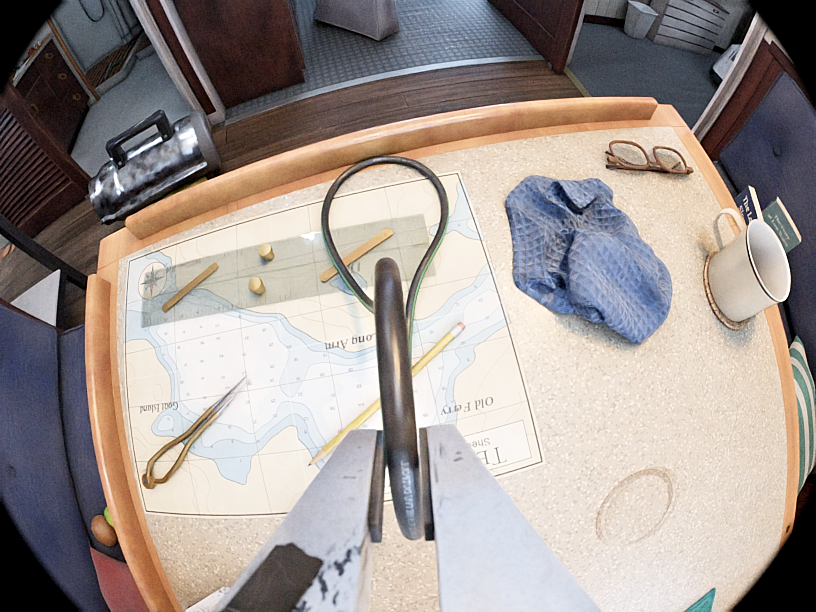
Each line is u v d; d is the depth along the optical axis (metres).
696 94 1.435
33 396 0.445
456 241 0.337
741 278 0.250
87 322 0.294
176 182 1.024
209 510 0.264
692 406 0.274
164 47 0.912
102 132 1.517
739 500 0.229
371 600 0.237
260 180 0.350
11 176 0.878
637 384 0.287
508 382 0.295
